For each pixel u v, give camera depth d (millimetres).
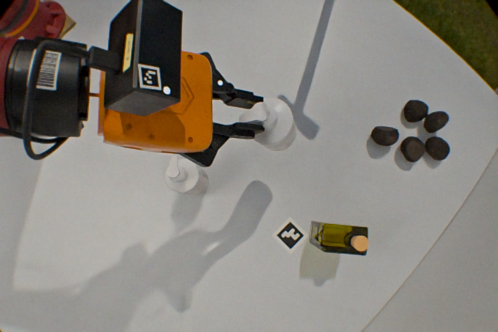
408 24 621
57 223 567
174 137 229
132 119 210
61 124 186
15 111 161
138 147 226
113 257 555
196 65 242
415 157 541
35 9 544
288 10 630
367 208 560
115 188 576
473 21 1517
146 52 138
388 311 508
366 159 575
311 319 531
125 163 583
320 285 540
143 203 570
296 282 542
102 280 548
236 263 550
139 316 537
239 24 626
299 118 590
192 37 623
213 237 558
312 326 529
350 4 631
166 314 537
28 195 577
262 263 549
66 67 173
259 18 627
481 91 594
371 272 542
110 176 580
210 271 548
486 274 363
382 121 586
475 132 579
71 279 549
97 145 590
